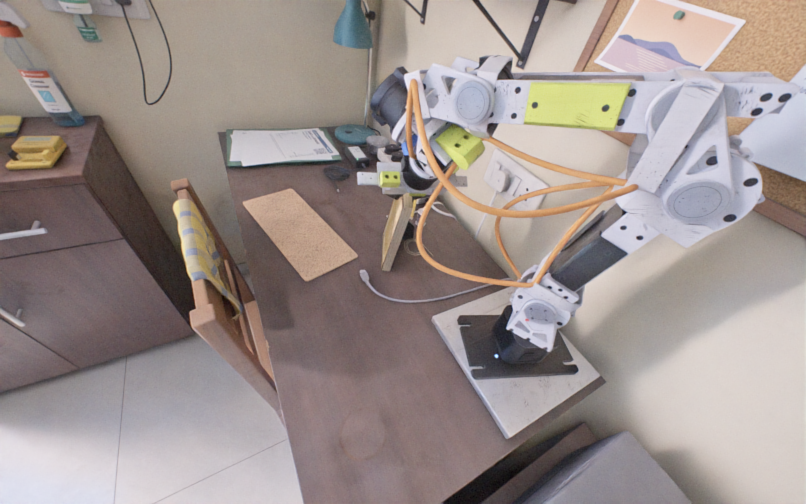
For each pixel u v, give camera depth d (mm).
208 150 1050
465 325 581
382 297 616
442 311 615
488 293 670
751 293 391
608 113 266
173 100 911
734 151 252
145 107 891
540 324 452
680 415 503
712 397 457
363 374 498
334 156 969
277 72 986
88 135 770
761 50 329
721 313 423
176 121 950
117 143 919
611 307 561
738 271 397
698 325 450
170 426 1019
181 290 1156
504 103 308
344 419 446
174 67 861
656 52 404
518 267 744
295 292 591
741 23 335
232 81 946
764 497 433
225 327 440
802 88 312
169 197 1097
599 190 527
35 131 746
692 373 473
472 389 509
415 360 530
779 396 392
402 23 912
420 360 531
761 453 423
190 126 977
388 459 419
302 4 897
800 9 301
